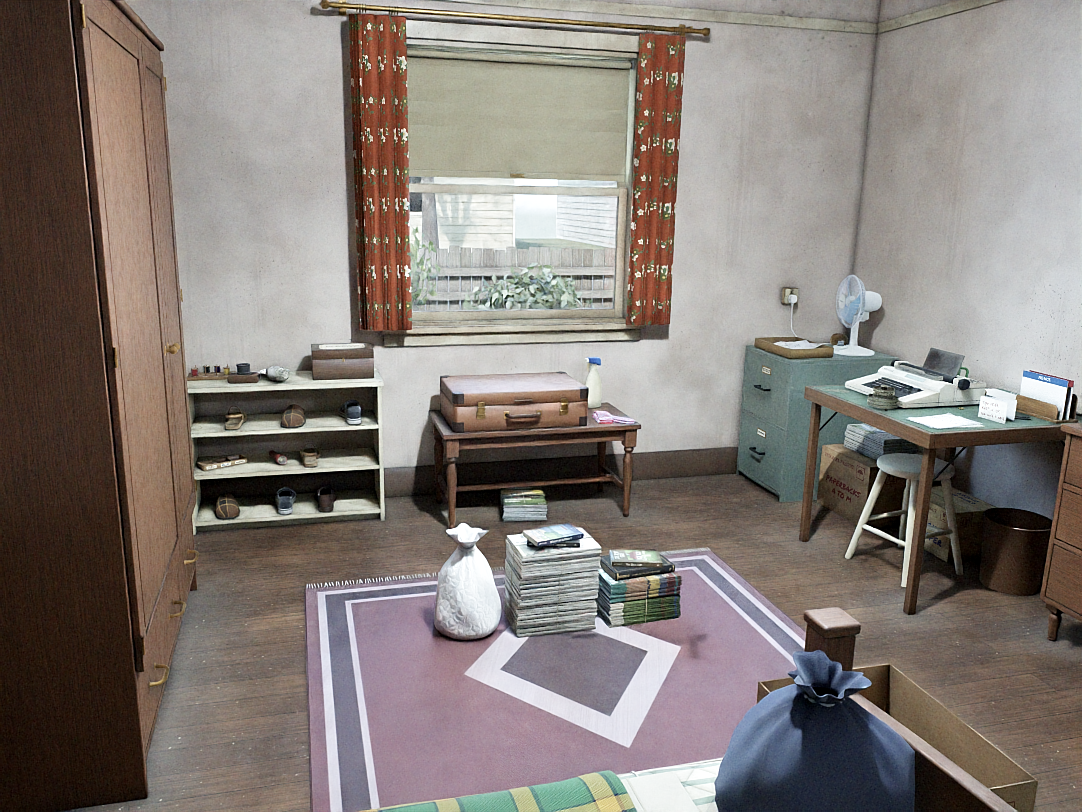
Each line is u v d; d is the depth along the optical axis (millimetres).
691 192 4462
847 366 4357
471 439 3905
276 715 2560
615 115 4309
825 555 3788
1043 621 3227
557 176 4298
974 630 3149
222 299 3995
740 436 4814
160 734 2461
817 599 3370
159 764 2333
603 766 2352
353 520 4087
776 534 4015
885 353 4573
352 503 4140
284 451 4227
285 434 4210
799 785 1198
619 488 4605
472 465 4484
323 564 3600
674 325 4607
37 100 1793
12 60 1766
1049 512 3608
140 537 2168
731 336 4708
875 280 4626
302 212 3998
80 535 2012
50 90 1795
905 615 3253
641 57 4130
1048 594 3049
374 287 4033
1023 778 1770
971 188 3943
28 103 1790
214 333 4020
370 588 3379
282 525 4008
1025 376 3404
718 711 2614
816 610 1593
